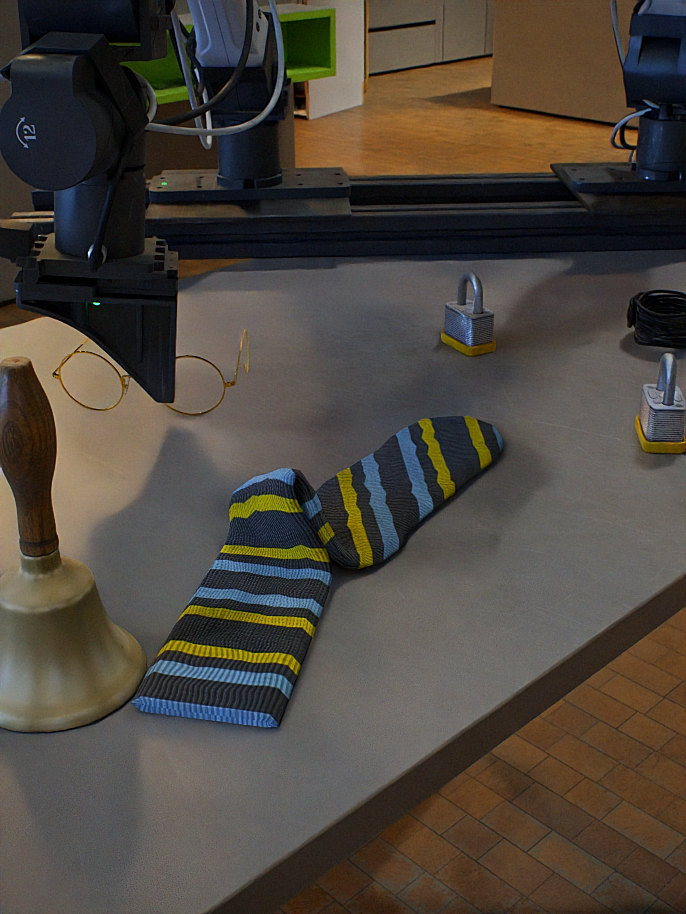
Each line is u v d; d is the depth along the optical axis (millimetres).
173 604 601
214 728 514
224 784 483
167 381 781
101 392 845
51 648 512
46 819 466
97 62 643
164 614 593
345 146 5088
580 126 5441
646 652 1804
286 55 3651
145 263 726
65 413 813
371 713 522
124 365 770
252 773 488
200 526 672
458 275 1081
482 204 1150
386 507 674
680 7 1083
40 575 513
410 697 532
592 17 5304
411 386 851
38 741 507
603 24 5275
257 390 846
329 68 3539
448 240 1130
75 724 514
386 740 506
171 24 707
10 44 3010
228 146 1136
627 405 818
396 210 1139
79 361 899
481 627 581
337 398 833
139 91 687
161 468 737
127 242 732
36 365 892
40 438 483
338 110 5807
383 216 1117
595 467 734
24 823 464
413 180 1240
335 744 504
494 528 668
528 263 1112
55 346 927
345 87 5810
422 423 775
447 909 1362
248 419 802
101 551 648
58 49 647
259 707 514
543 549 647
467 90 6336
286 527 615
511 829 1475
